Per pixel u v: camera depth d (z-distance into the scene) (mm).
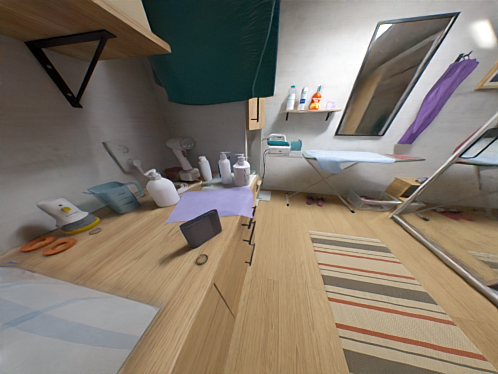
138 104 538
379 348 621
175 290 229
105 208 454
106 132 449
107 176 467
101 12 214
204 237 309
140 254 293
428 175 1580
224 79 445
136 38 278
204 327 271
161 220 397
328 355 605
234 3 341
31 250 298
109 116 452
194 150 746
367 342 638
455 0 871
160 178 425
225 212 433
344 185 1874
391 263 1003
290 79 1272
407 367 572
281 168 1893
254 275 926
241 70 422
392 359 592
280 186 2097
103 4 205
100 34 261
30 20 230
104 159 453
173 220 396
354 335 659
